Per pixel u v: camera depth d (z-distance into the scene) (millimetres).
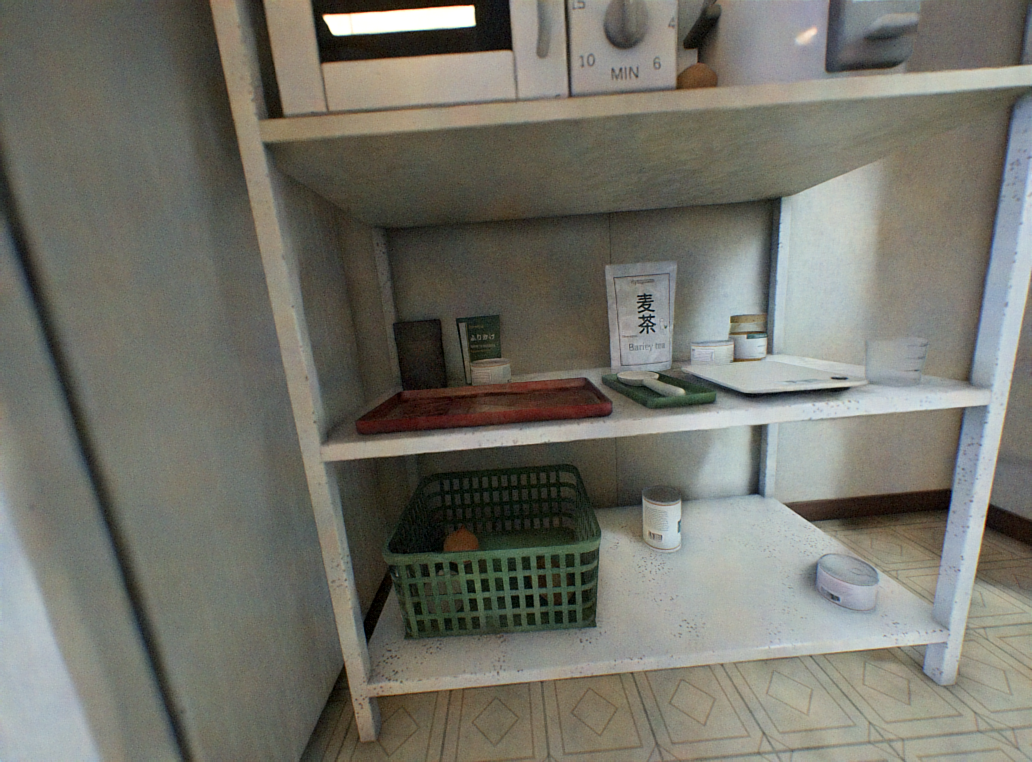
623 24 410
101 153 319
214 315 428
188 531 372
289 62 417
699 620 607
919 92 414
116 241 326
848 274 885
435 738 560
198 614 376
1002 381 481
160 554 342
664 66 429
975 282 898
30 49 275
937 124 498
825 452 973
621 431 480
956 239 877
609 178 606
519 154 486
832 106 425
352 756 546
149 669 330
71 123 298
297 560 546
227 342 445
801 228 862
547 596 592
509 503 868
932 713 541
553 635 601
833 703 564
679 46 783
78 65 307
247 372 475
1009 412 872
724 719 555
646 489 821
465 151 464
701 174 623
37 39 280
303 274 628
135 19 361
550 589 587
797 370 599
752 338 751
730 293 885
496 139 439
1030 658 607
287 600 516
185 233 398
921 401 484
